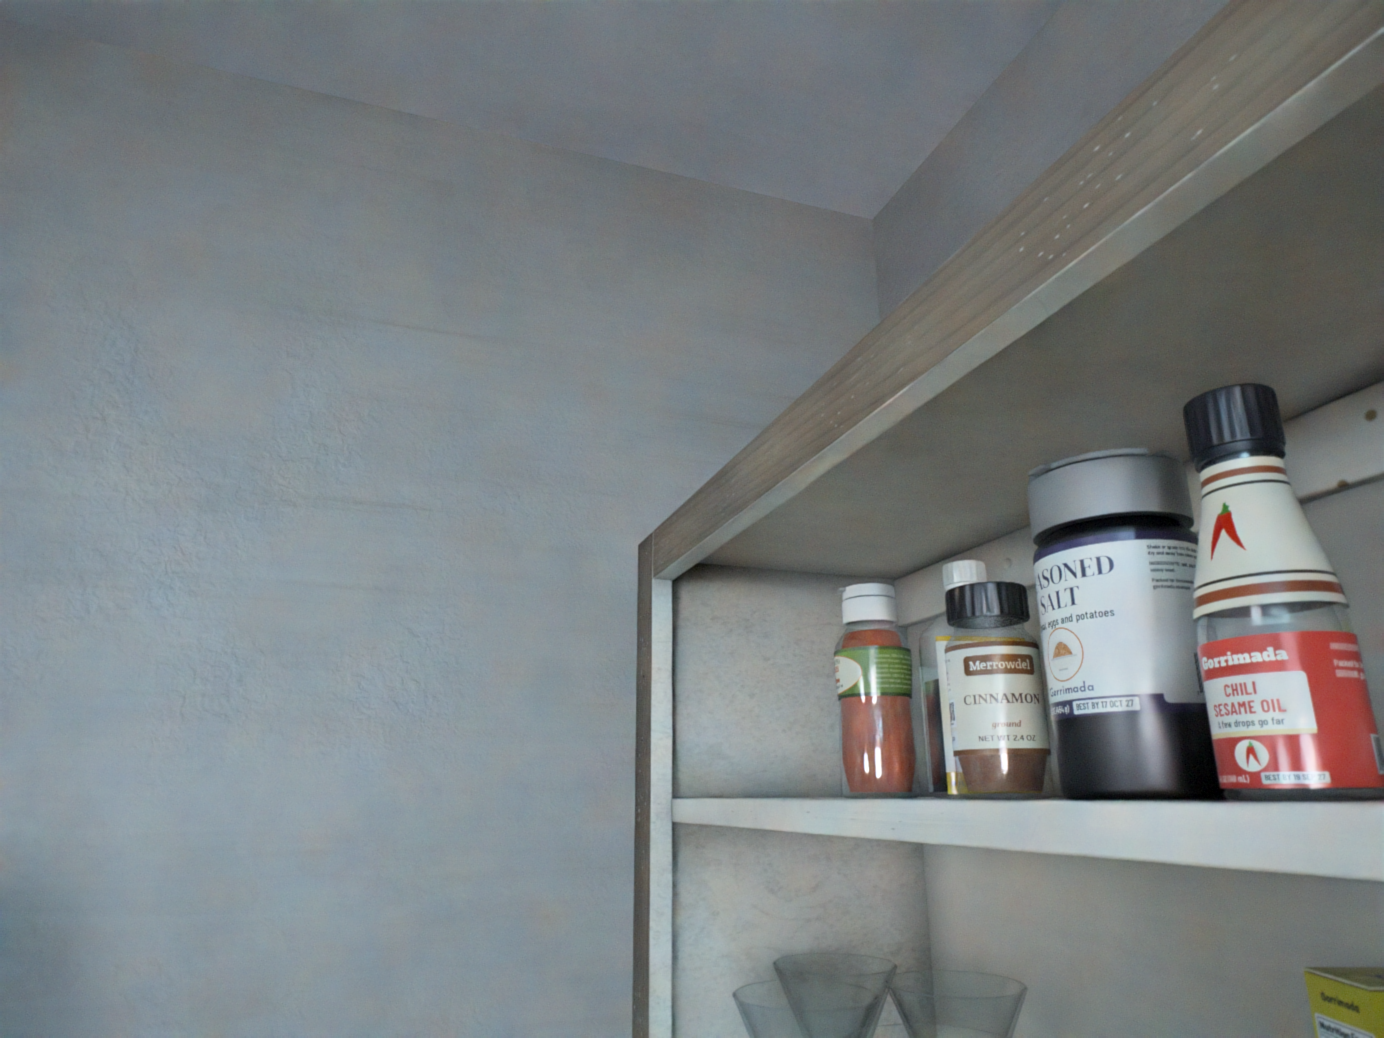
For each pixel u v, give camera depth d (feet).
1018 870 2.384
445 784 2.444
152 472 2.410
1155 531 1.249
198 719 2.289
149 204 2.601
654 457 2.925
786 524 2.405
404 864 2.357
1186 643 1.207
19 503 2.287
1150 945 1.969
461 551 2.631
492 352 2.835
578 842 2.519
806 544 2.598
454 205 2.930
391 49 2.713
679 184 3.258
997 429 1.783
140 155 2.631
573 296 2.986
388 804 2.383
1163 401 1.659
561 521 2.759
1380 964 1.527
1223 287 1.285
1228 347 1.459
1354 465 1.605
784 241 3.350
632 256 3.107
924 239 3.151
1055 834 1.097
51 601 2.252
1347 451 1.619
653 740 2.499
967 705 1.490
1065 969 2.196
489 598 2.621
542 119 2.997
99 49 2.676
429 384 2.737
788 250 3.344
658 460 2.927
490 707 2.538
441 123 2.997
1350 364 1.518
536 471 2.776
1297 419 1.715
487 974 2.352
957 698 1.512
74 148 2.573
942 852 2.701
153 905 2.152
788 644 2.831
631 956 2.484
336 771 2.363
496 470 2.734
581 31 2.652
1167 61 0.959
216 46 2.699
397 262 2.810
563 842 2.506
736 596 2.816
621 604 2.751
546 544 2.723
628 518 2.836
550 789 2.533
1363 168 1.041
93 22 2.614
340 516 2.543
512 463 2.757
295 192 2.760
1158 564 1.235
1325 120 0.844
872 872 2.718
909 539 2.552
